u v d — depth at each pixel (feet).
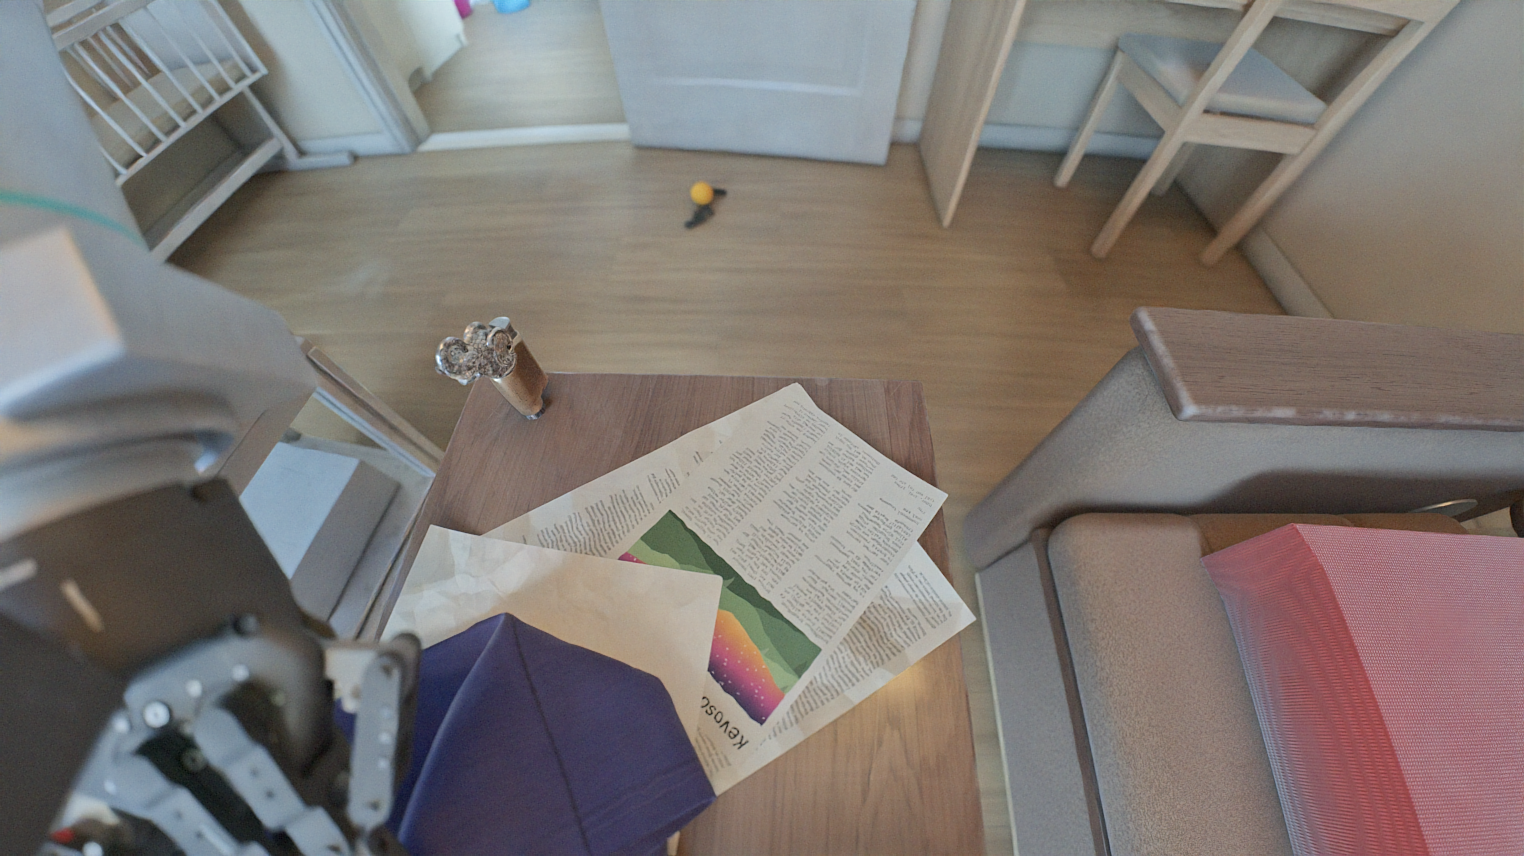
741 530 1.006
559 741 0.702
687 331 3.794
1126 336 3.724
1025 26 4.137
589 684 0.772
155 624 0.344
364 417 2.035
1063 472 1.696
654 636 0.897
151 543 0.359
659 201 4.747
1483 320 2.508
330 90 4.880
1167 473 1.427
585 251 4.355
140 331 0.320
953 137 4.129
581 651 0.820
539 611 0.926
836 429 1.133
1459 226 2.616
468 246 4.460
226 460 1.491
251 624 0.418
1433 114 2.709
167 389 0.379
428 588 0.942
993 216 4.566
